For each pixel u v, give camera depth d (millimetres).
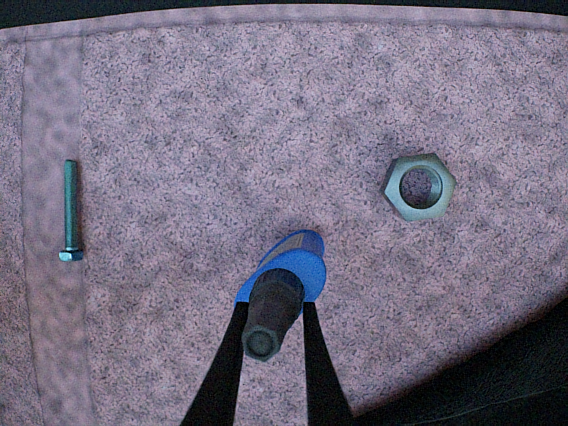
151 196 214
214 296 214
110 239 218
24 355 231
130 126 212
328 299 208
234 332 112
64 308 225
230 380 93
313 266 144
